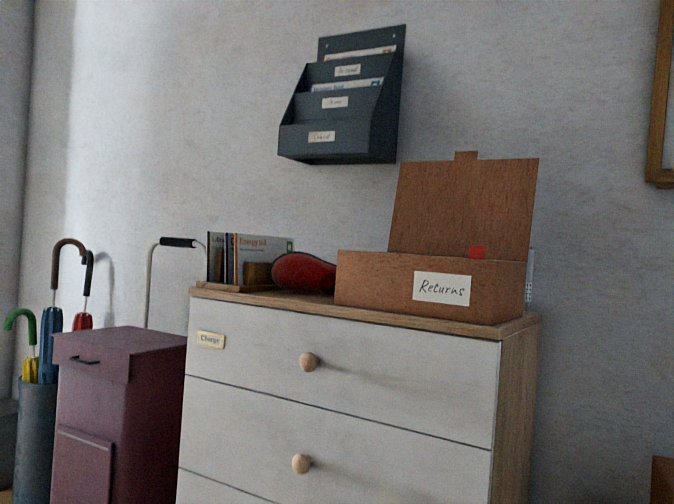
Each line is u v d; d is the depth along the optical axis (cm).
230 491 112.6
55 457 142.3
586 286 114.3
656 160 106.8
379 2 140.5
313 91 142.7
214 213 167.8
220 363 114.9
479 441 86.9
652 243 108.5
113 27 193.9
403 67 136.7
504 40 124.1
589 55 115.1
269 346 108.5
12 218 216.0
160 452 137.5
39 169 214.7
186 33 175.6
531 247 114.7
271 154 157.1
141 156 185.1
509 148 123.0
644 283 109.0
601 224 113.1
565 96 117.3
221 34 167.9
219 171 167.1
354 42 143.7
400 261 95.1
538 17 120.5
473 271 88.3
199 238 170.7
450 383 89.5
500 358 87.5
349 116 132.4
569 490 115.1
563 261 116.7
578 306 115.0
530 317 105.8
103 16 196.8
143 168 184.5
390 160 134.3
